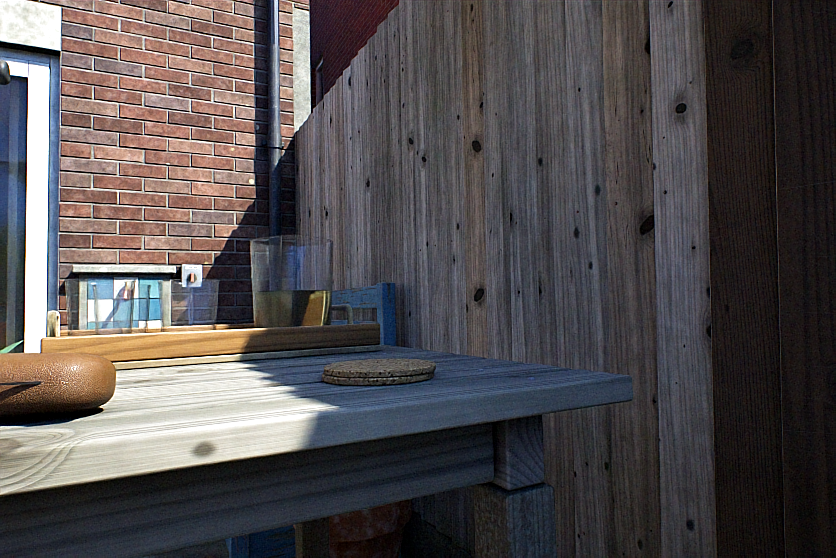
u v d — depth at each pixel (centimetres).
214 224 289.3
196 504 33.6
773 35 70.1
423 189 163.5
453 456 42.6
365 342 75.2
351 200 224.3
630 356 92.2
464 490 142.0
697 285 81.5
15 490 25.1
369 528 116.5
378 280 196.7
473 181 137.5
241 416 31.7
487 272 130.6
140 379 50.7
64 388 31.0
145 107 277.4
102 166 266.7
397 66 181.7
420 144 165.0
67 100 261.7
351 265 223.7
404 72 175.3
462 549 142.3
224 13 297.7
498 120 127.8
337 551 117.3
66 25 263.3
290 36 313.9
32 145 258.2
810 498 66.6
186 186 283.8
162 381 48.9
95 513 31.1
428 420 35.7
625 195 93.2
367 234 206.7
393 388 42.3
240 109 298.6
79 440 26.7
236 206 294.6
